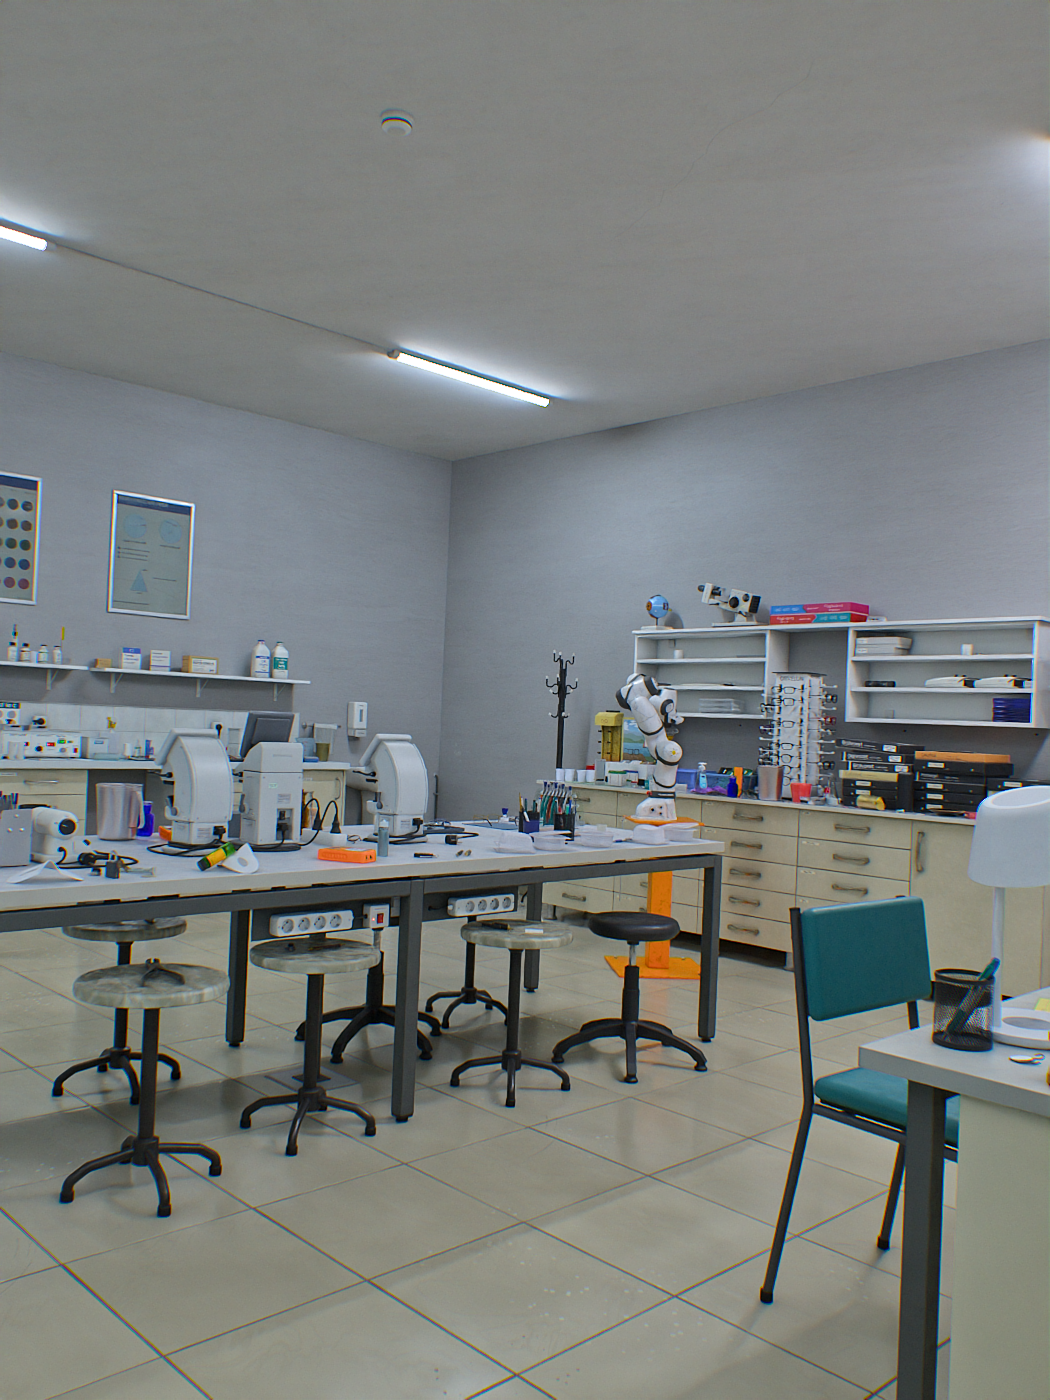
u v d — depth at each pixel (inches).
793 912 95.21
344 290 209.22
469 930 145.58
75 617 266.70
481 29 128.48
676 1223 109.53
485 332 228.63
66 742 249.00
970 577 227.82
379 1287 94.91
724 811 239.26
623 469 294.68
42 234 189.89
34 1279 93.81
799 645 255.29
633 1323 90.82
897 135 147.32
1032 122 142.88
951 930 203.35
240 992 161.06
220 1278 95.23
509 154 156.51
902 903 102.05
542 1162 123.35
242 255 195.12
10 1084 141.17
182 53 135.68
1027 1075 59.97
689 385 258.10
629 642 290.96
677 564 280.87
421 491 336.13
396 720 331.53
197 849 131.60
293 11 126.64
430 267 196.87
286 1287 94.20
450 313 218.76
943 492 232.55
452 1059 159.34
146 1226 104.19
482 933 144.25
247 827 140.46
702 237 180.28
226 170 164.63
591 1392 81.19
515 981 147.61
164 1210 106.20
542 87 139.68
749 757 263.63
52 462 262.34
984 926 199.15
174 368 261.75
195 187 170.41
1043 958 193.14
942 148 150.08
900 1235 108.98
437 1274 97.48
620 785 262.82
